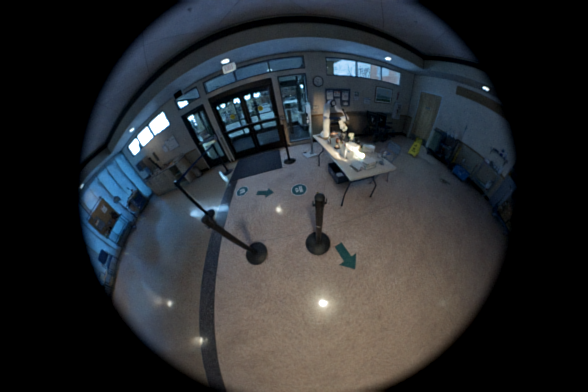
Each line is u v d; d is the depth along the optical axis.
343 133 1.888
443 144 1.912
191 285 0.947
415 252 0.965
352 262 1.127
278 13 0.660
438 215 1.178
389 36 0.858
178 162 2.584
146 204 2.664
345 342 0.486
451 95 1.108
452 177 1.640
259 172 2.767
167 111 1.773
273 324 0.712
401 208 1.491
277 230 1.595
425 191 1.595
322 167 2.574
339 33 1.039
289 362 0.365
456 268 0.510
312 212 1.749
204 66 1.175
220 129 2.757
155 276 0.865
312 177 2.360
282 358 0.404
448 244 0.801
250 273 1.160
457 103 1.041
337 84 2.471
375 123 2.964
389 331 0.433
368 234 1.337
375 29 0.809
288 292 0.981
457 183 1.461
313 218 1.669
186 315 0.589
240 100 2.440
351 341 0.480
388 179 2.011
